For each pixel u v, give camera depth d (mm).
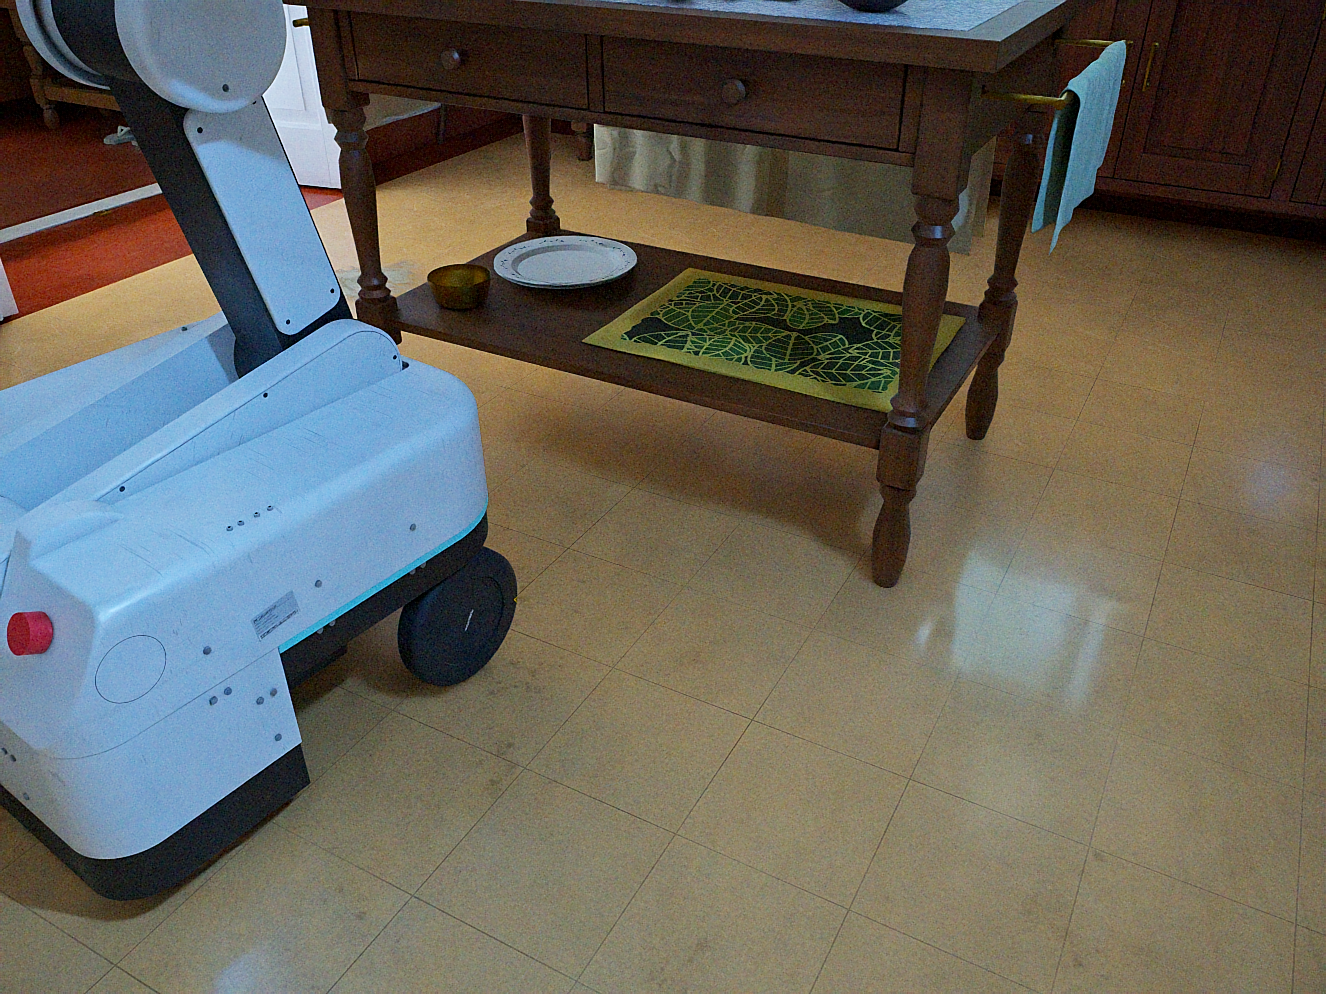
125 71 1021
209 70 997
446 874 1144
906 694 1381
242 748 1092
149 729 993
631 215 3061
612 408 2053
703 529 1703
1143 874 1145
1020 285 2603
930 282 1314
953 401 2081
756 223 3002
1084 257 2771
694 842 1180
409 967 1051
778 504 1765
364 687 1391
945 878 1141
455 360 2235
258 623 1059
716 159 2060
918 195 1271
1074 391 2118
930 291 1319
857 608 1532
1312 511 1750
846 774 1265
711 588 1571
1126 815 1213
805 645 1463
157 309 2466
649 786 1249
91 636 924
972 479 1834
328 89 1627
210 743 1056
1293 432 1977
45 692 957
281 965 1052
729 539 1679
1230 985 1036
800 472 1852
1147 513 1744
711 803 1227
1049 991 1030
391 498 1156
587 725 1333
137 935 1081
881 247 2834
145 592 952
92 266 2703
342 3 1503
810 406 1543
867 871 1148
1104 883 1135
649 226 2978
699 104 1356
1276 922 1096
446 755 1290
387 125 3527
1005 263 1772
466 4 1408
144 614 951
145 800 1013
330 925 1091
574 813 1214
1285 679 1407
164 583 965
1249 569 1614
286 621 1088
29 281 2614
